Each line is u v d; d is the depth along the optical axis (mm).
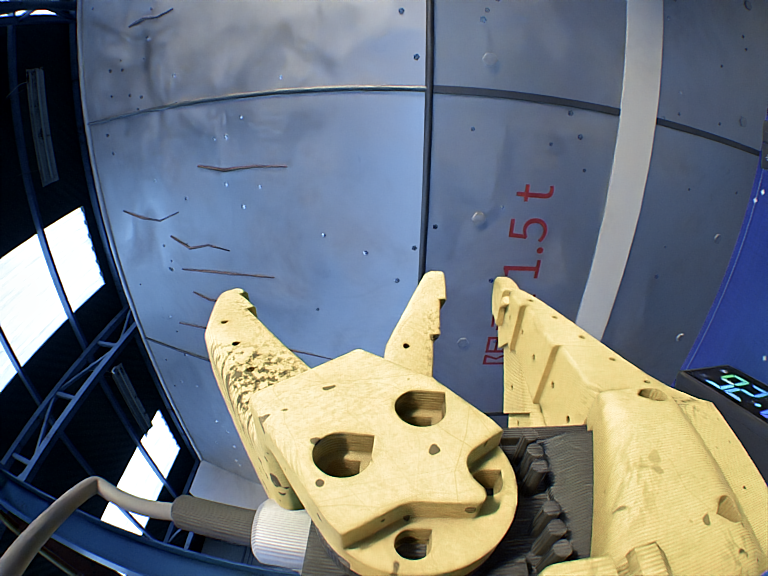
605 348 74
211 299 683
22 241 3001
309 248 560
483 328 566
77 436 3767
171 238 644
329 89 432
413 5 358
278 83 450
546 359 78
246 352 69
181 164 558
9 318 2854
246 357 68
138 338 5328
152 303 762
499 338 110
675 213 452
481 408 655
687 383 220
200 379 841
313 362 677
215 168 539
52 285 3568
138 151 573
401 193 478
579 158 430
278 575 1264
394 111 429
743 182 410
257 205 552
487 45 372
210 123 506
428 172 450
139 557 1244
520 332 96
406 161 455
